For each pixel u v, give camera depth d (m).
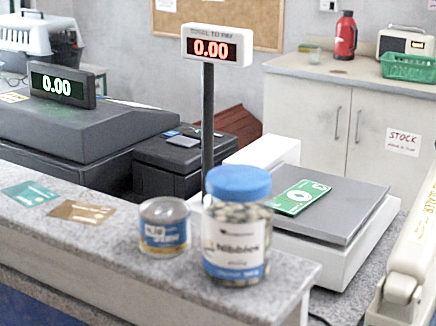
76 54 3.140
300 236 0.994
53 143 1.222
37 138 1.245
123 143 1.282
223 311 0.652
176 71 3.545
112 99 1.462
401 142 2.457
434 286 0.933
